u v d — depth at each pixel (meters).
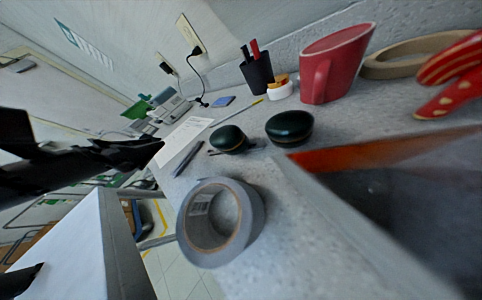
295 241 0.109
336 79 0.161
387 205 0.098
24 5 0.686
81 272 0.181
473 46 0.074
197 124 0.409
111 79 1.406
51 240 0.305
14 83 1.358
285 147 0.161
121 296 0.144
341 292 0.082
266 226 0.127
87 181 2.023
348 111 0.170
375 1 0.173
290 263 0.102
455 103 0.095
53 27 0.788
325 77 0.138
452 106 0.098
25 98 1.436
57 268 0.216
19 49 1.302
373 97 0.166
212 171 0.222
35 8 0.664
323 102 0.201
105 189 0.417
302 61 0.161
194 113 0.509
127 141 0.212
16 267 0.298
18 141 0.105
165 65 0.597
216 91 0.574
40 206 1.846
